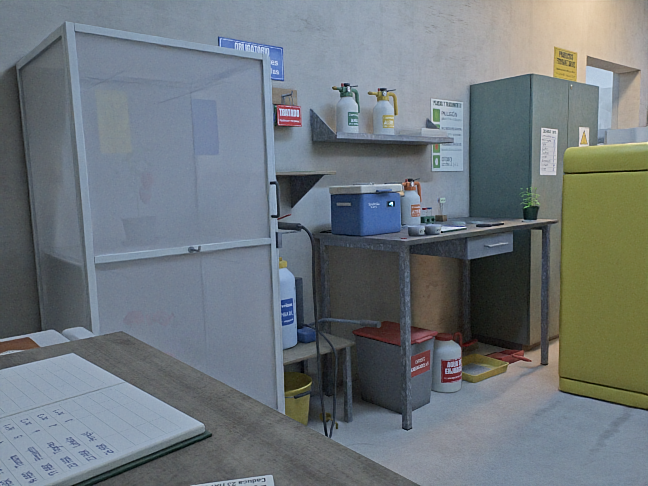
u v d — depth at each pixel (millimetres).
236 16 2515
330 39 2887
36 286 2046
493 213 3654
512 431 2492
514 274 3579
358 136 2793
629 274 2660
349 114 2800
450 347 2948
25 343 1162
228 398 540
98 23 2128
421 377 2751
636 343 2668
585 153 2742
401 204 3187
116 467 407
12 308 2000
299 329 2660
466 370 3279
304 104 2803
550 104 3510
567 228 2823
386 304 3311
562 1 4427
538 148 3452
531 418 2621
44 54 1704
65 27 1481
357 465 404
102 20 2137
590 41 4787
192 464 414
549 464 2202
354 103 2811
